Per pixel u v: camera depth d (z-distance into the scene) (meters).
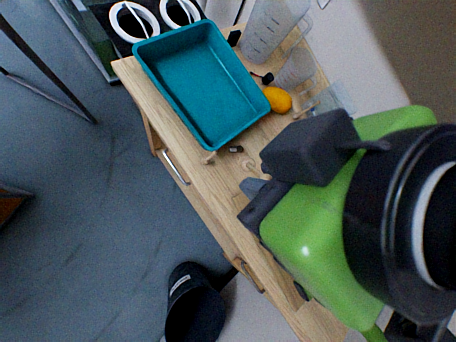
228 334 0.896
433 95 0.456
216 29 0.496
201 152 0.490
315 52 0.600
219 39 0.505
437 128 0.057
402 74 0.475
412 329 0.104
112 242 1.122
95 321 1.044
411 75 0.464
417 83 0.464
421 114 0.077
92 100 1.198
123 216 1.163
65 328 0.998
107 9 0.456
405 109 0.081
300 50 0.611
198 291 1.232
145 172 1.250
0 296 0.930
